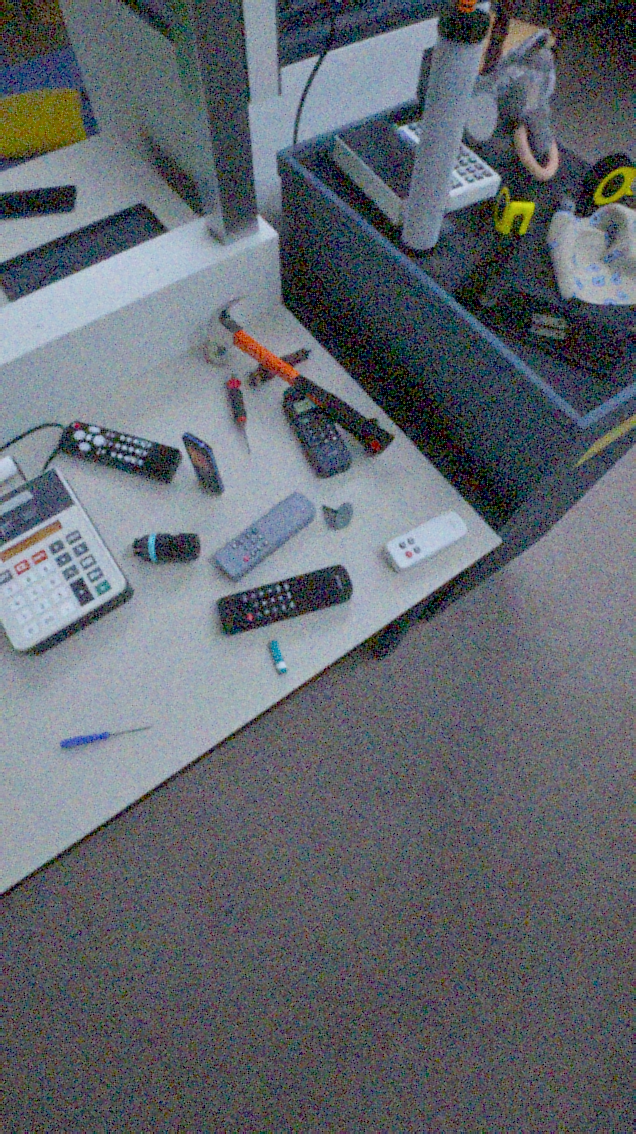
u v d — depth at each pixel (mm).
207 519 699
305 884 1196
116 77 1012
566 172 740
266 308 840
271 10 519
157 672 622
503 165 744
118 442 715
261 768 1291
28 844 550
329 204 695
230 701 610
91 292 692
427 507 708
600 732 1329
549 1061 1069
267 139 820
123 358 751
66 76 2468
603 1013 1102
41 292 692
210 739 594
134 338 735
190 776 1282
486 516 806
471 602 1459
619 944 1152
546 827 1244
